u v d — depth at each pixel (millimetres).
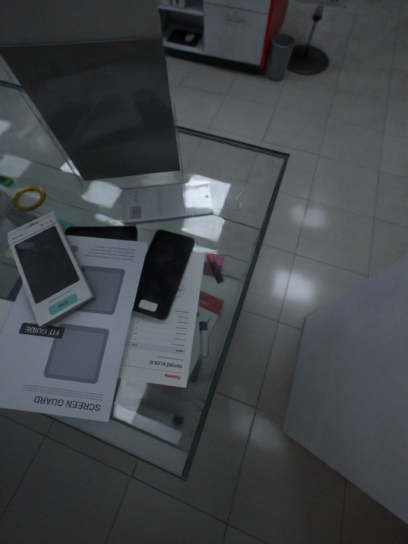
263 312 1417
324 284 1485
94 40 329
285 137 1997
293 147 1951
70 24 312
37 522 1053
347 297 951
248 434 1177
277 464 1130
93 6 300
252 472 1118
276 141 1978
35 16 302
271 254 1567
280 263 1542
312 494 1087
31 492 1093
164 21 2451
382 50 2496
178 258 474
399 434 510
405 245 1593
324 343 1021
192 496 1084
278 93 2227
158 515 1059
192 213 509
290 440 1167
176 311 434
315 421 875
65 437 1172
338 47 2524
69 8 299
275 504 1074
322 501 1078
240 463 1131
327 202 1734
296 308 1426
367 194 1762
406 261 668
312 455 1143
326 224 1658
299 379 1165
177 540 1028
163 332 420
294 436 1008
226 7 1968
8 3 290
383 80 2300
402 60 2424
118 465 1129
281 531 1040
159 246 485
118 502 1077
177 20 2504
